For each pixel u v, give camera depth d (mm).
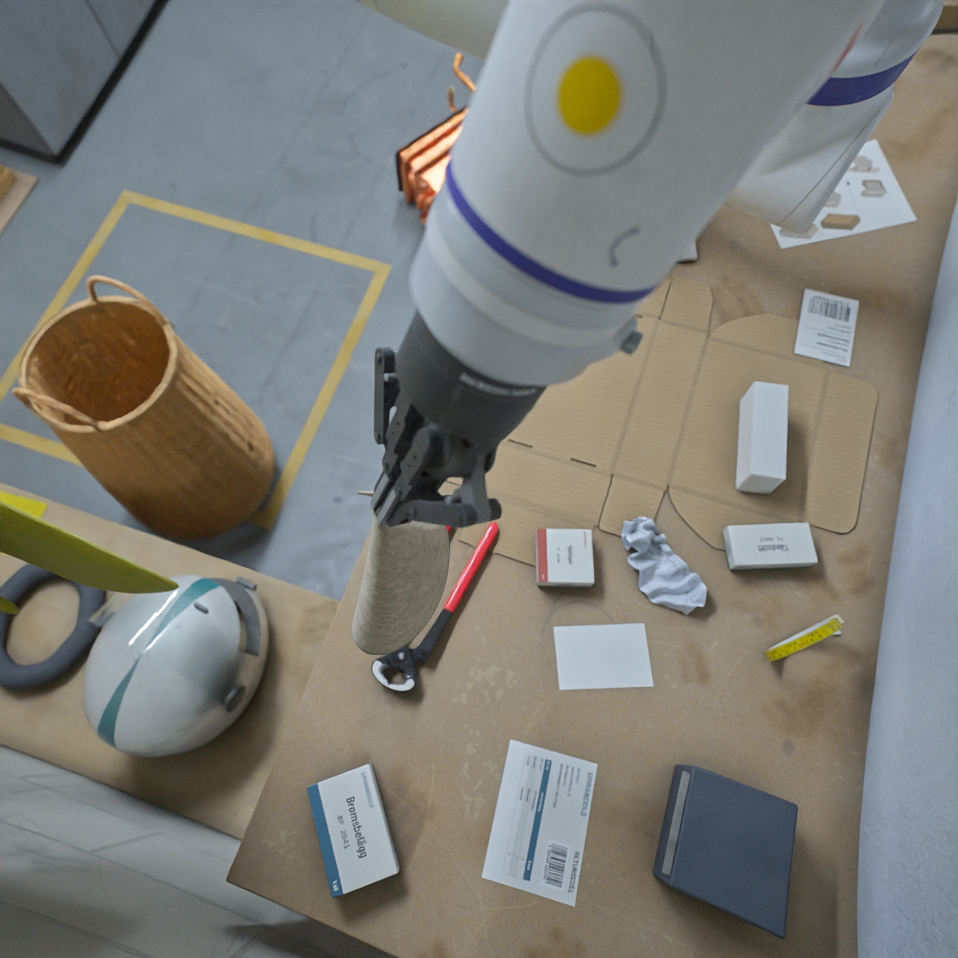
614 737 837
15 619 1379
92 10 2338
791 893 776
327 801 797
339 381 2057
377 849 778
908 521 889
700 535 918
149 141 2419
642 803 811
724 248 1083
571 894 781
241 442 1650
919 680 766
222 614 1150
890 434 962
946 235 1071
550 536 896
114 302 1434
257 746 1276
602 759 829
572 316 266
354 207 2286
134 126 2445
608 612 890
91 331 1493
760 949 760
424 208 2128
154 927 758
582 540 893
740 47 193
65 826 975
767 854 723
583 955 762
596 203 229
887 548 906
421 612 602
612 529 926
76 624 1331
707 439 967
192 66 2537
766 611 883
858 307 1035
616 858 792
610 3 195
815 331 1020
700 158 218
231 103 2469
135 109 2472
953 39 1195
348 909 785
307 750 845
